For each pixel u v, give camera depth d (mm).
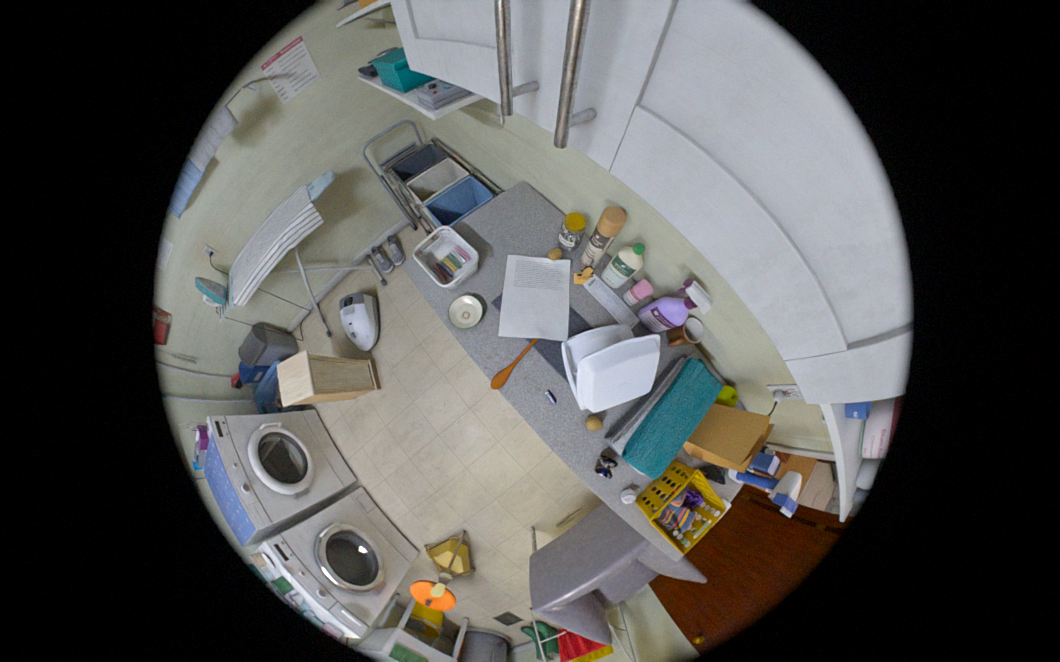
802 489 1165
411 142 1247
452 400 1447
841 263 69
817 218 74
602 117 149
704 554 869
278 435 859
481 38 150
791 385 396
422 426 1391
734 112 79
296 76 387
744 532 778
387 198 1464
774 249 110
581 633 470
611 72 111
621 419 598
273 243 736
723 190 118
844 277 71
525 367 638
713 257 161
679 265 540
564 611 550
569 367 602
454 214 1161
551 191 758
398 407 1415
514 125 629
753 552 587
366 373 1359
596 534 833
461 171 1070
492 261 721
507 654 697
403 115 1047
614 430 578
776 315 135
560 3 78
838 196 52
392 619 687
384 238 1718
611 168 183
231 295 668
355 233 1466
